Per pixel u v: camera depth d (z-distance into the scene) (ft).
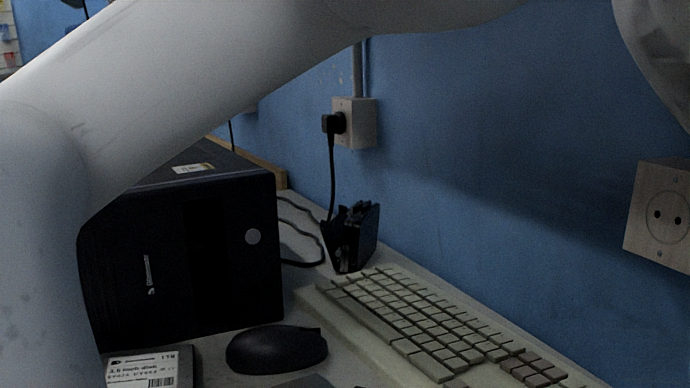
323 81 3.444
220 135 6.024
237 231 2.138
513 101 2.008
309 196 4.083
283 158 4.403
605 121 1.658
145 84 0.906
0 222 0.587
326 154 3.653
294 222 3.539
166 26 0.877
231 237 2.142
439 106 2.433
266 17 0.873
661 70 0.894
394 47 2.640
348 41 0.914
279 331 2.030
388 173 2.984
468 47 2.158
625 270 1.721
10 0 13.581
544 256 2.053
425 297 2.265
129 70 0.893
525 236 2.125
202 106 0.954
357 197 3.385
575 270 1.924
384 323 2.134
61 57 0.886
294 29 0.884
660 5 0.745
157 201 1.999
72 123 0.891
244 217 2.123
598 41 1.605
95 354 0.771
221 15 0.874
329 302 2.384
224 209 2.086
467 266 2.522
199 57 0.901
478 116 2.210
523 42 1.886
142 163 0.988
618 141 1.633
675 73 0.895
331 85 3.357
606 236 1.763
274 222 2.167
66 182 0.729
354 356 2.093
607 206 1.731
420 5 0.574
